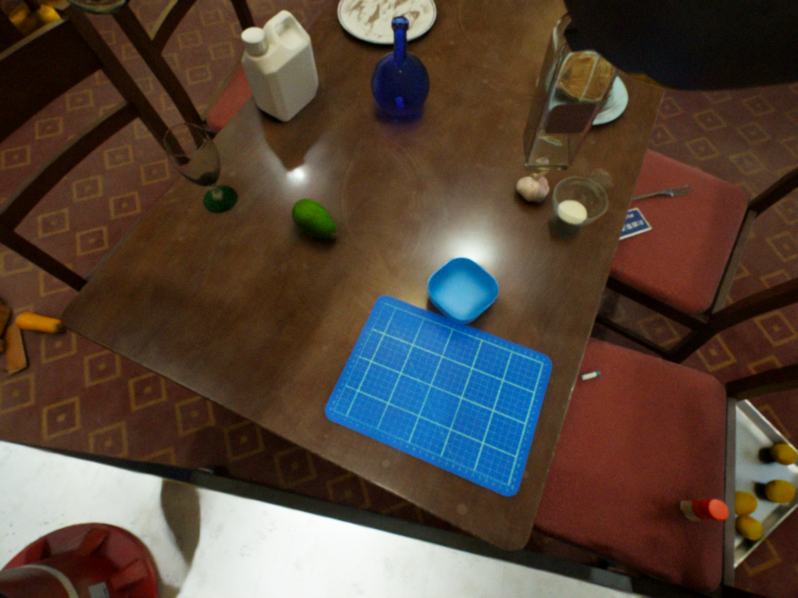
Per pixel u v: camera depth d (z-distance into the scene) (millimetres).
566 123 475
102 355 1424
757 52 94
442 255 763
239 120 891
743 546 1199
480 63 971
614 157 860
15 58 814
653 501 849
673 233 1109
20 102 852
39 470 586
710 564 811
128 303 718
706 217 1132
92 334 694
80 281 1060
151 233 775
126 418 1341
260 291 729
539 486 608
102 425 1332
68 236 1612
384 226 787
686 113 1909
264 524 561
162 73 1134
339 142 869
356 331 701
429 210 803
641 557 816
